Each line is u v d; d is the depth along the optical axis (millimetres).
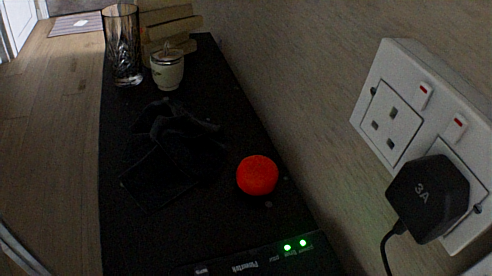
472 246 186
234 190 415
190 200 393
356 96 305
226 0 670
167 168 409
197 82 598
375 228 300
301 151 441
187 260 330
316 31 355
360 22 278
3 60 1954
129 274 306
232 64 696
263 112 560
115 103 522
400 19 229
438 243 219
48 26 2498
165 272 315
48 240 1055
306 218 393
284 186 430
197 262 302
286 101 464
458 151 160
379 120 227
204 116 523
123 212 365
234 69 688
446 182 149
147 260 322
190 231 359
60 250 1036
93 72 1971
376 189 294
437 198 152
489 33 156
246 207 396
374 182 296
